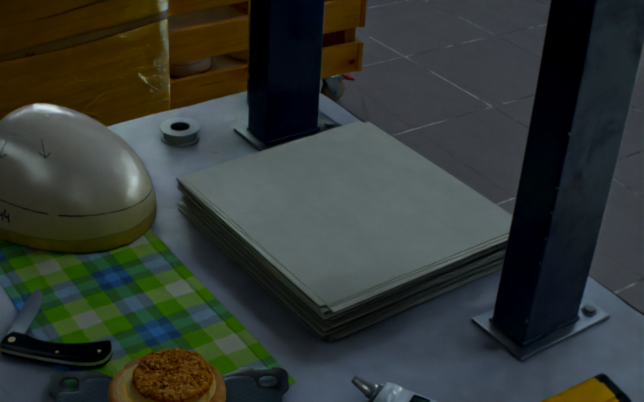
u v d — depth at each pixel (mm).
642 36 772
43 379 867
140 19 2107
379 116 2846
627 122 2871
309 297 911
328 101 1342
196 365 835
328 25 2647
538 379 879
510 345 912
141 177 1045
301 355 903
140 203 1038
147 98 2227
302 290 918
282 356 901
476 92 3004
